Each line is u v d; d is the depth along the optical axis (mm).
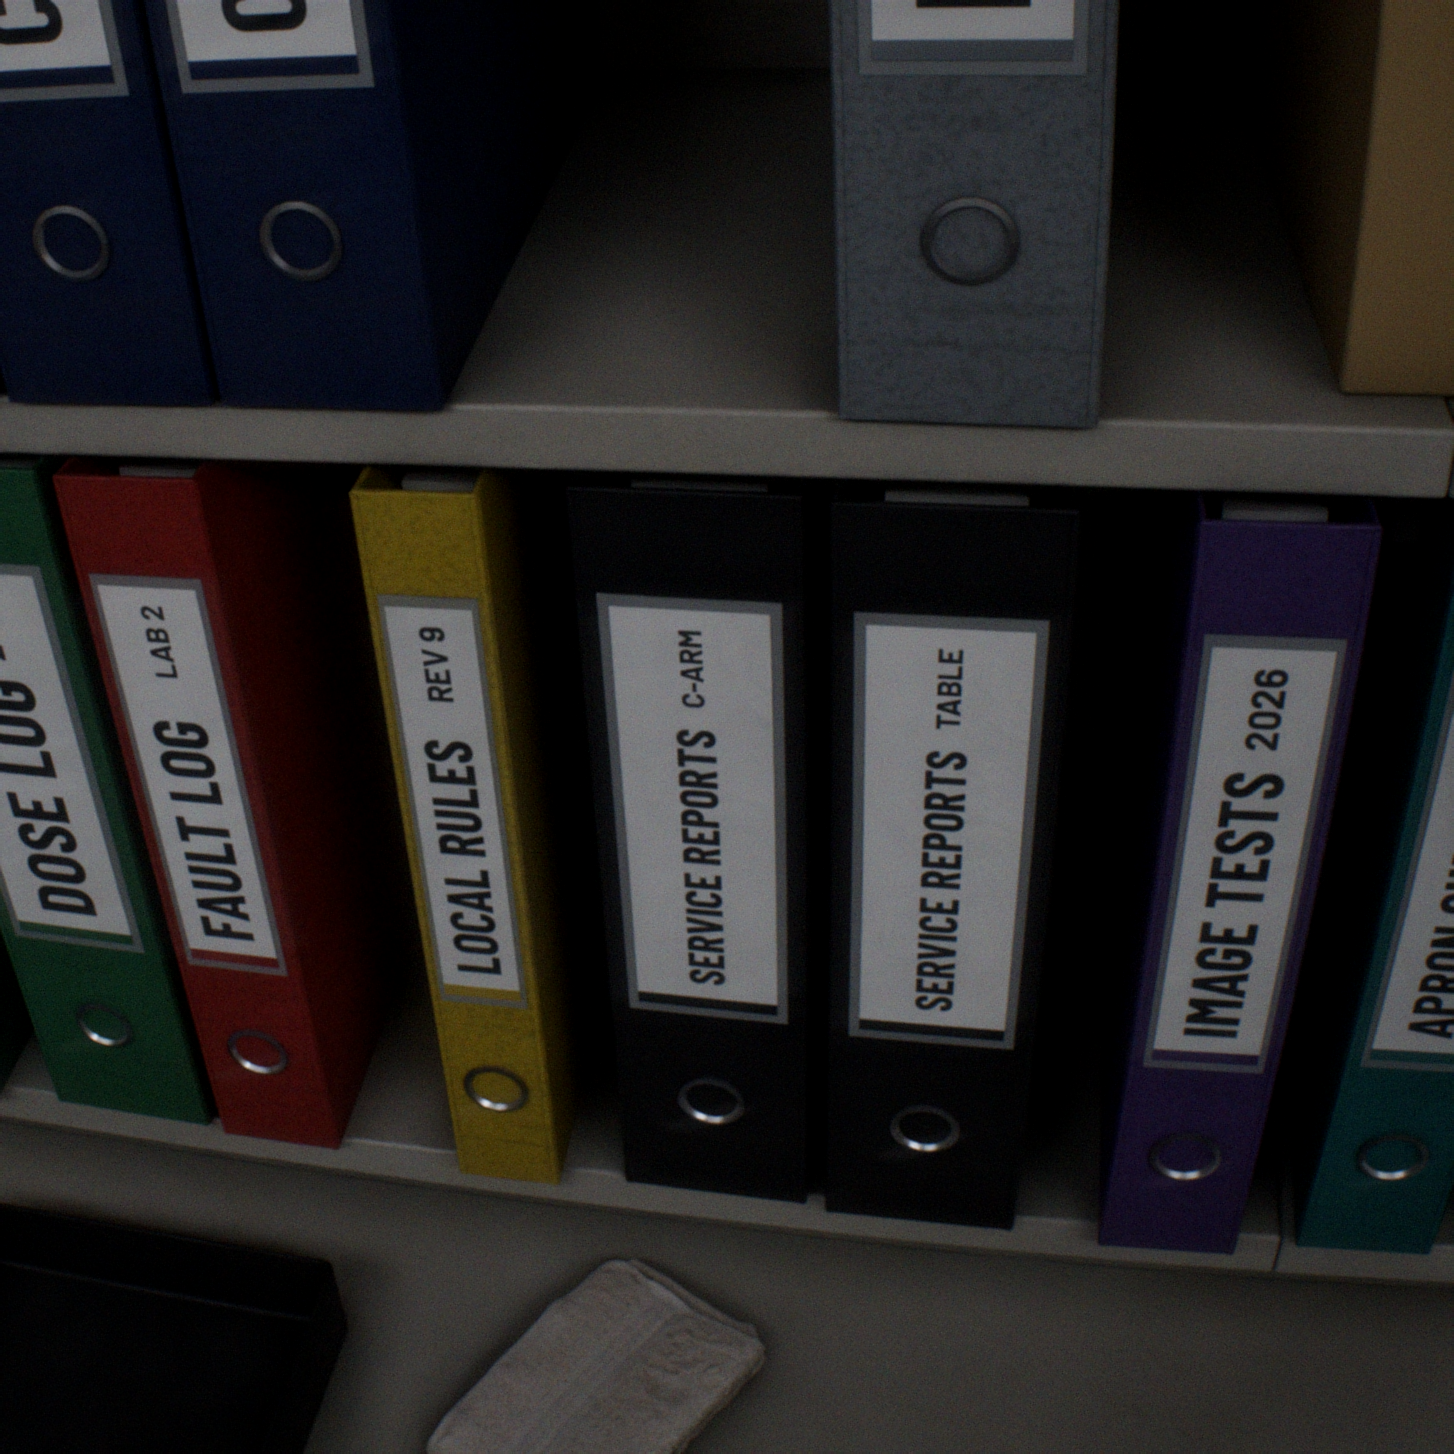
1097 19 447
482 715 609
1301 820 544
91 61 529
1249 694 527
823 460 538
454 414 565
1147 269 582
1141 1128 628
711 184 683
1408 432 483
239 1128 767
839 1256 1133
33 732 679
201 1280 1153
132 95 533
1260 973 578
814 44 776
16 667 664
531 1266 1160
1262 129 637
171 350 575
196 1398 1101
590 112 763
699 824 616
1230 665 523
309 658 707
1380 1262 646
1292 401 503
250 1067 742
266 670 663
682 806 614
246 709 645
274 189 536
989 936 604
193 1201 1238
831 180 672
